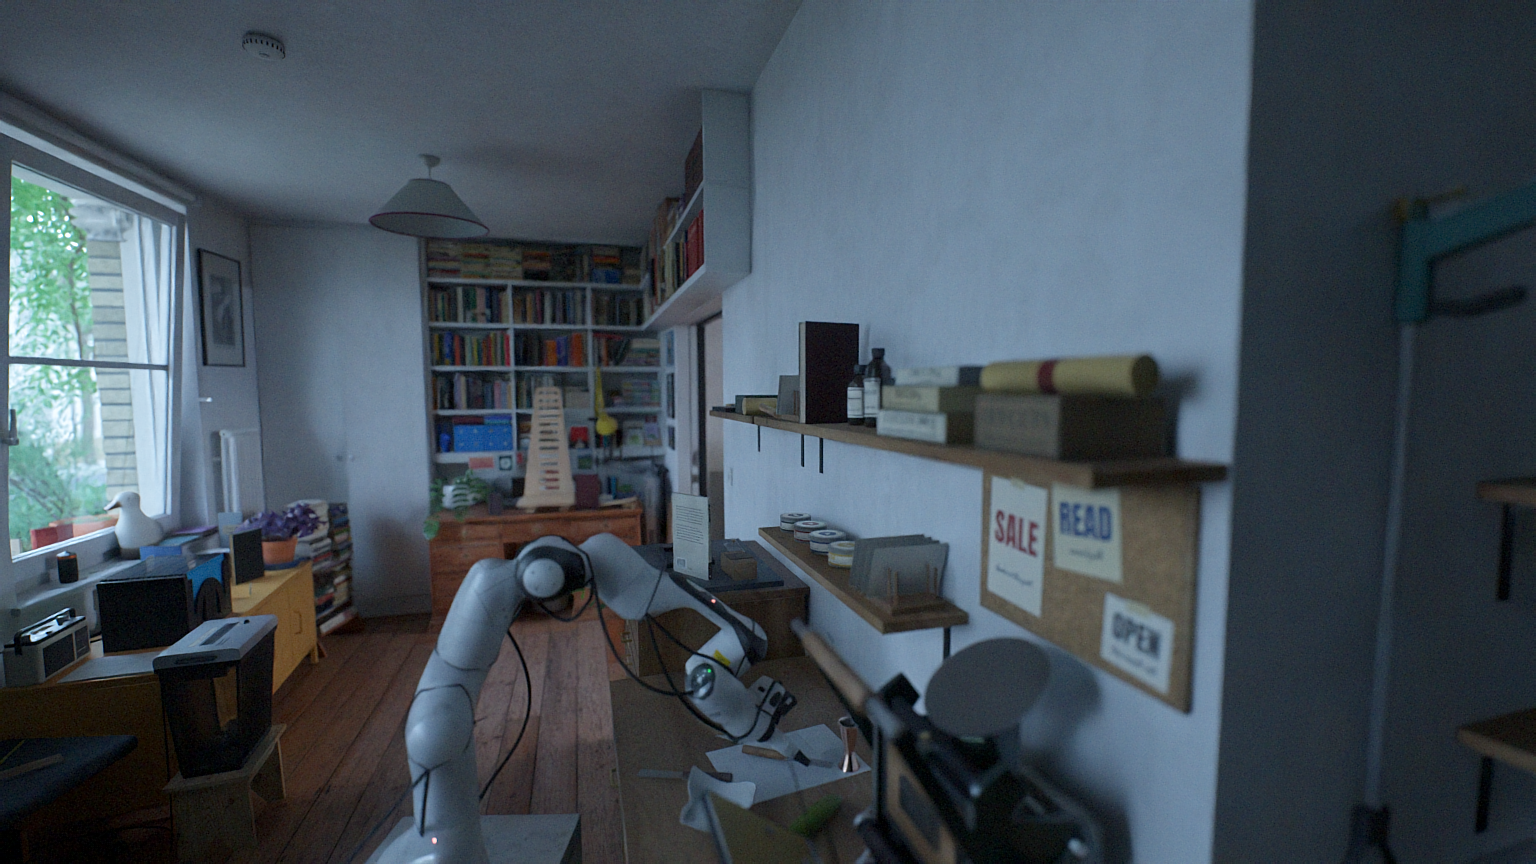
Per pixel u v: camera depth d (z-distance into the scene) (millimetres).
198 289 3676
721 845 796
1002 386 863
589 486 4573
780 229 2186
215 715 2460
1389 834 815
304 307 4377
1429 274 710
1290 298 696
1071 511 897
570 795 2589
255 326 4304
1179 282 743
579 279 4953
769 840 876
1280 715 739
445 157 3182
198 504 3689
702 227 2616
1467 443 802
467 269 4731
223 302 3895
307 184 3574
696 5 1931
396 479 4605
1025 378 818
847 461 1690
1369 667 779
